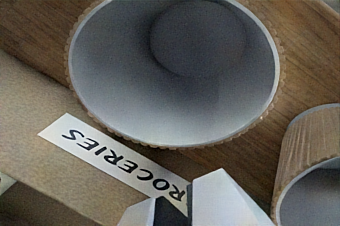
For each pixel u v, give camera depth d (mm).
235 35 269
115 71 230
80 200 217
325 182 292
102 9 173
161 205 72
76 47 184
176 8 267
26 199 388
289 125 293
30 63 313
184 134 208
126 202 237
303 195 268
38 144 237
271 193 335
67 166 235
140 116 220
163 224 67
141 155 290
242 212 55
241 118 194
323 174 301
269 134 306
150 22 268
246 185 335
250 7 159
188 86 273
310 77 278
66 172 230
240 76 246
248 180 332
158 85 262
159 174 282
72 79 190
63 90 309
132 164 274
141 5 210
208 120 217
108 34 211
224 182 66
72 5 282
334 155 186
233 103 219
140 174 269
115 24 210
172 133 210
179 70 289
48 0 284
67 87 318
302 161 202
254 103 193
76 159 245
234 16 262
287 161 220
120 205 231
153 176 276
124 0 177
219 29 269
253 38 226
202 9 264
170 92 260
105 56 219
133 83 243
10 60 303
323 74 275
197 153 328
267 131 305
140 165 278
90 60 203
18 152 222
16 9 292
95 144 270
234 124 195
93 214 213
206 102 242
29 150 228
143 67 265
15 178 205
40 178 214
